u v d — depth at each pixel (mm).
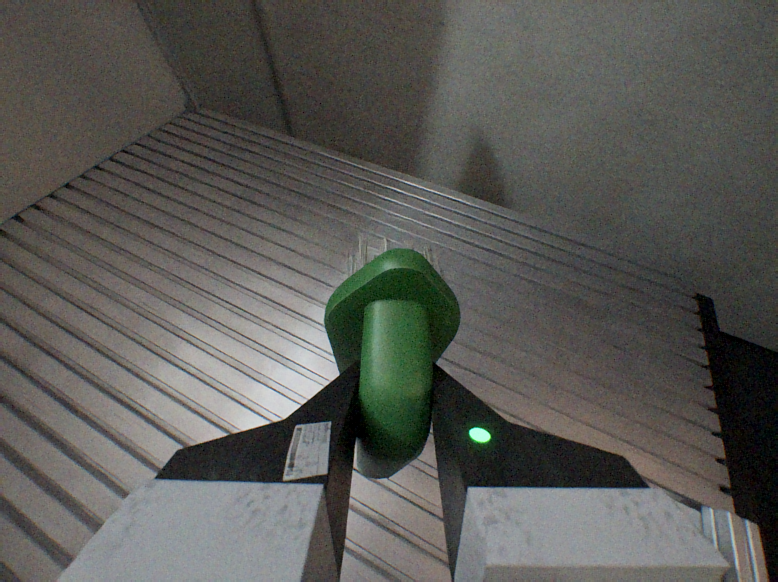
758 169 702
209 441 62
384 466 99
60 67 455
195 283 418
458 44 766
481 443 61
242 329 383
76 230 476
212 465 56
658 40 604
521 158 947
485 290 434
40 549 257
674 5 556
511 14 673
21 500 275
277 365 359
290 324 390
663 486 307
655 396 359
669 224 910
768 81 581
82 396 329
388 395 83
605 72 684
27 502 274
